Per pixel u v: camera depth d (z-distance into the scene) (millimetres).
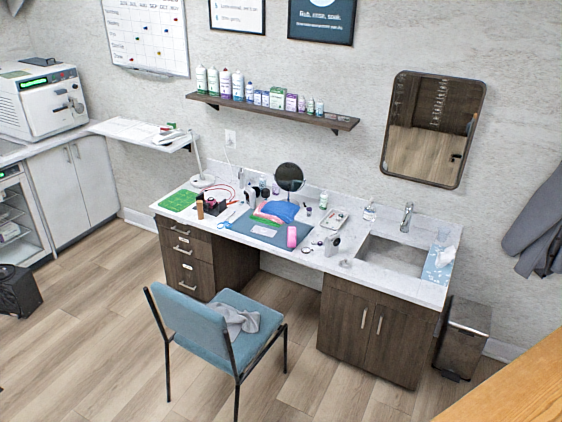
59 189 3009
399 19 1894
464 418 1131
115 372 2340
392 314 2003
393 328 2042
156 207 2431
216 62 2461
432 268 1927
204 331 1690
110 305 2778
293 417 2142
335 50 2098
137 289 2915
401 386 2314
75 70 2901
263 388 2280
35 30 3064
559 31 1647
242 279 2903
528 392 1205
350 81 2136
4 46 2976
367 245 2320
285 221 2313
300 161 2512
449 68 1893
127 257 3214
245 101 2393
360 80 2110
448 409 1152
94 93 3085
